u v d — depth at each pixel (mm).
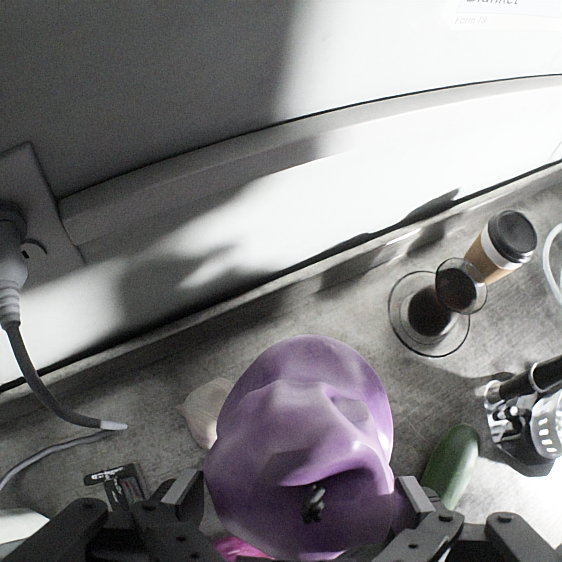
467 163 432
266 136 236
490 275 490
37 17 117
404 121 268
